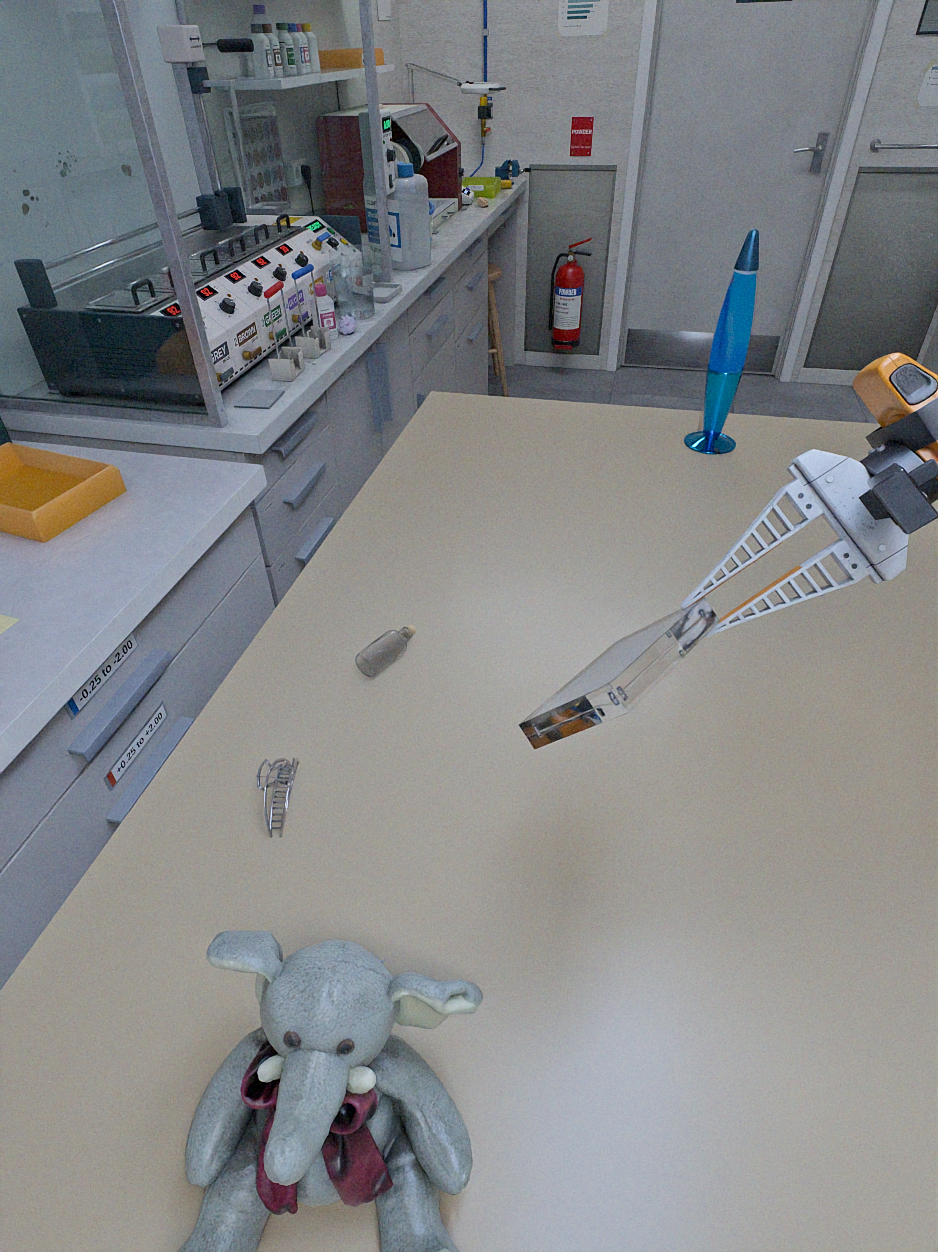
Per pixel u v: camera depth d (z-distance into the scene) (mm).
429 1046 640
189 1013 666
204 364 1278
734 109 3200
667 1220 544
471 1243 536
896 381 537
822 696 960
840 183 3218
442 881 763
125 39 996
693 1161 572
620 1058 629
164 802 850
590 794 845
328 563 1226
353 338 1734
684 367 3932
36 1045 648
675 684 983
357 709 960
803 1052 630
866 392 580
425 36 3249
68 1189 567
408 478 1453
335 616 1114
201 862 787
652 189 3457
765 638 1053
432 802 841
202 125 1731
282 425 1413
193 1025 658
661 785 853
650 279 3701
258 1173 510
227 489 1169
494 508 1355
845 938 707
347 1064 492
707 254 3572
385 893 754
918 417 531
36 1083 624
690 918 726
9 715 787
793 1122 590
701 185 3402
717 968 687
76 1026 660
